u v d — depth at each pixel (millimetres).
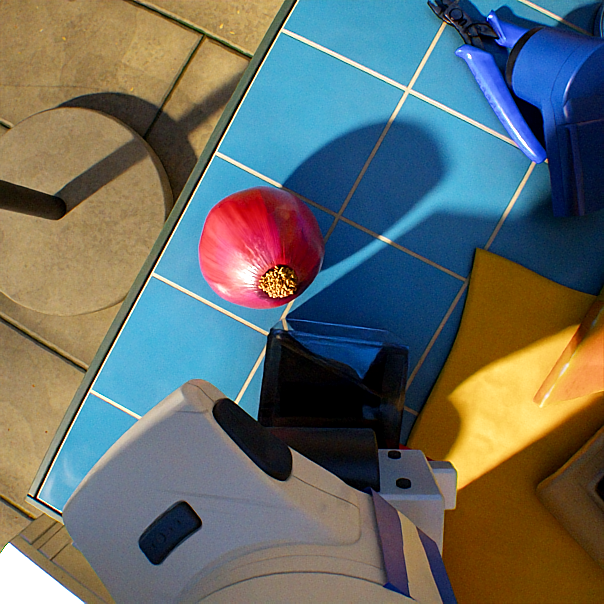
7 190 810
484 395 323
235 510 132
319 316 331
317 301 331
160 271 338
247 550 128
